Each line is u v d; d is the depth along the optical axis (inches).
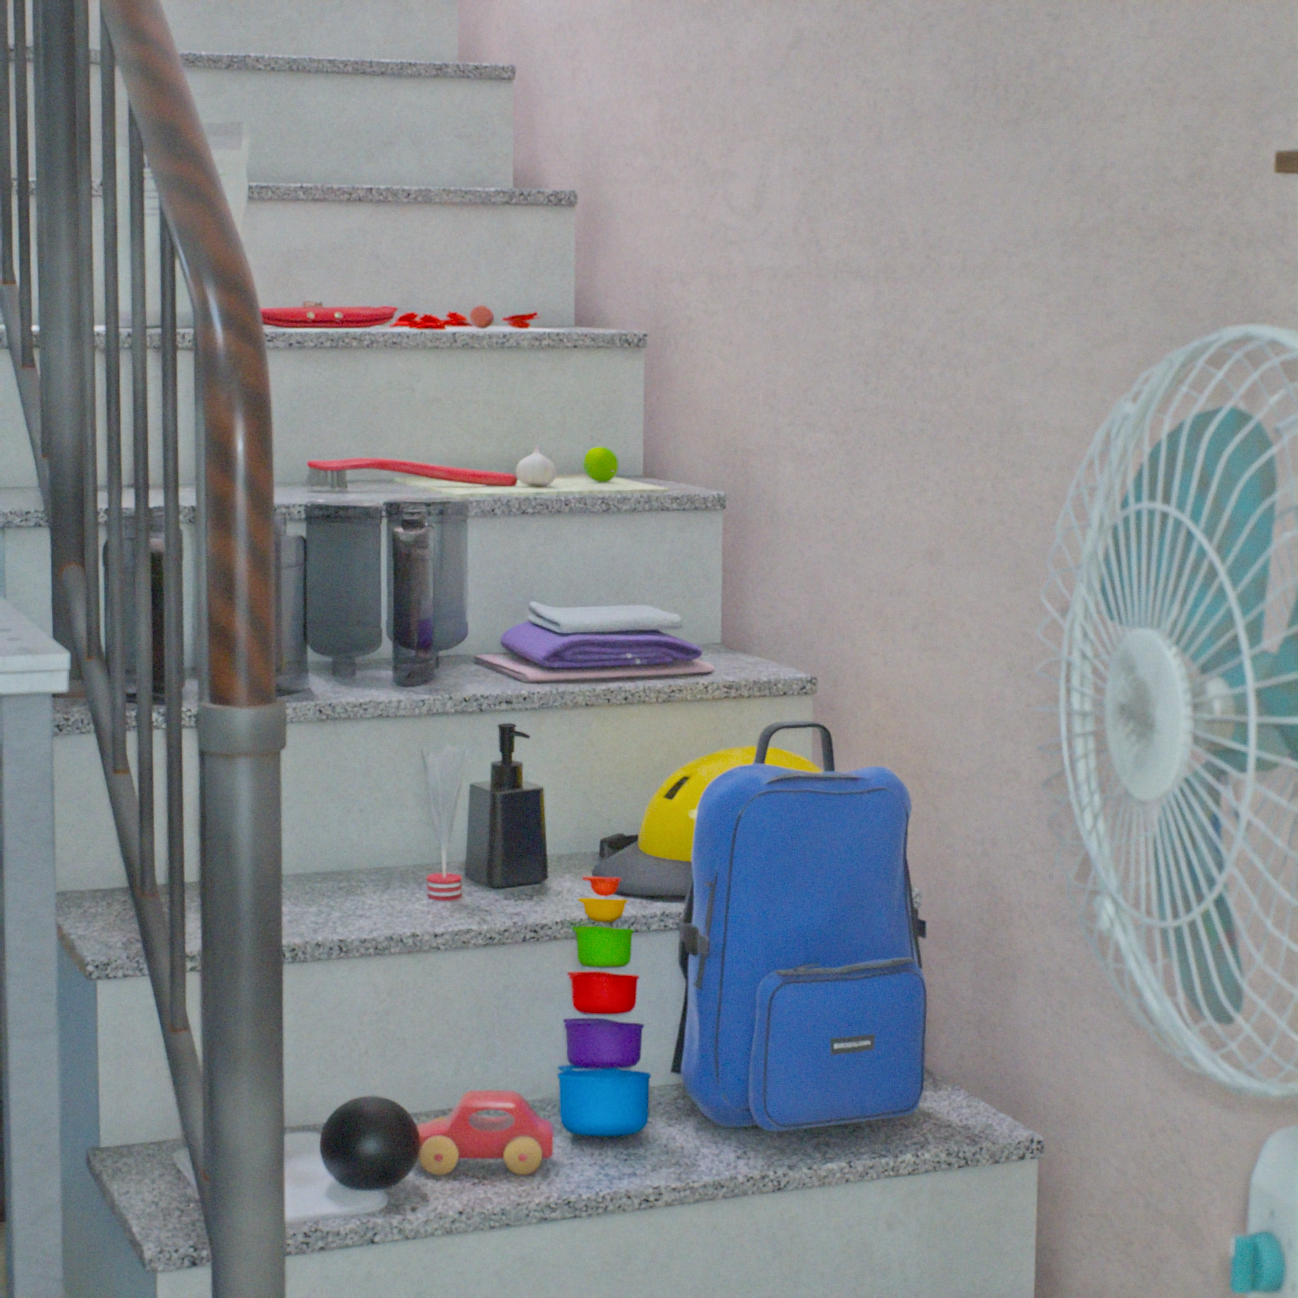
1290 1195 59.84
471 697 108.88
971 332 103.77
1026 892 101.58
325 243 135.51
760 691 113.70
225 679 78.75
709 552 123.61
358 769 108.08
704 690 112.72
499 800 104.64
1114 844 59.67
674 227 131.39
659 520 122.47
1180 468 61.15
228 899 79.54
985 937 104.75
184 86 86.53
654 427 134.94
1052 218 97.72
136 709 104.21
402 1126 90.72
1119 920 64.52
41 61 104.39
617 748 112.20
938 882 108.25
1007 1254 98.73
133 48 87.69
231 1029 80.07
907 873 99.81
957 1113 100.72
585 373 130.91
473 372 128.78
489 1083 101.07
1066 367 97.24
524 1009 101.20
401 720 108.49
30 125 139.15
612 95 138.46
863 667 113.83
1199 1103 91.09
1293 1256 59.63
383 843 108.90
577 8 142.73
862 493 113.23
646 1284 93.31
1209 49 87.93
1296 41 83.48
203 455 83.20
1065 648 61.99
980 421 103.40
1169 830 63.01
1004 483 101.85
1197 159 88.84
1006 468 101.66
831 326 115.36
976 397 103.62
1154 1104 93.75
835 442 115.47
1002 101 100.78
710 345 127.81
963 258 104.12
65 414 105.95
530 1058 101.56
